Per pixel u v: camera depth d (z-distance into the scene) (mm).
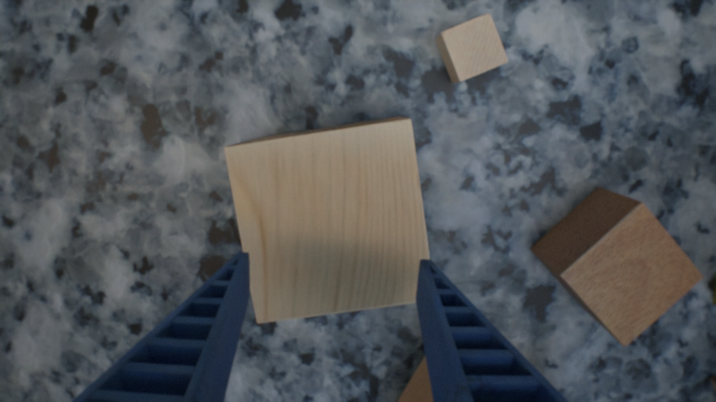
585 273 248
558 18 280
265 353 311
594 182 292
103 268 306
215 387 145
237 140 294
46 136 296
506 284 302
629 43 281
